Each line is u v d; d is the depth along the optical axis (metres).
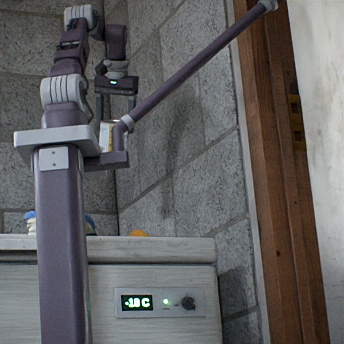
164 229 2.756
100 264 2.169
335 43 2.581
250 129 2.371
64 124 2.010
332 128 2.492
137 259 2.191
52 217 1.826
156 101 2.014
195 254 2.248
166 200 2.752
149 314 2.160
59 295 1.783
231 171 2.394
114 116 3.165
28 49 3.154
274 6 2.099
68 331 1.763
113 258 2.168
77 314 1.774
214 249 2.272
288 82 2.396
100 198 3.097
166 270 2.212
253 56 2.378
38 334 2.050
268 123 2.336
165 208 2.756
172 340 2.166
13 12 3.173
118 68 2.584
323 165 2.446
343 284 2.364
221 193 2.438
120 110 3.118
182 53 2.691
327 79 2.534
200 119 2.570
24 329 2.042
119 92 2.604
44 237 1.818
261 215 2.302
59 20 3.231
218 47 2.059
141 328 2.146
